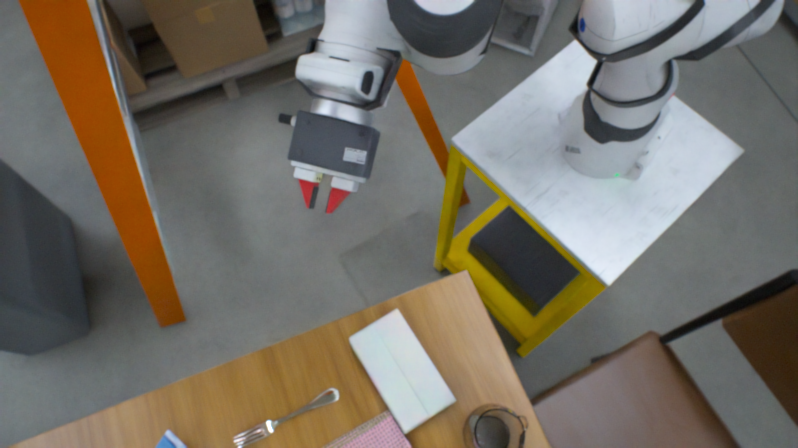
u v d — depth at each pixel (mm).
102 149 948
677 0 654
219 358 1642
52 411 1594
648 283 1695
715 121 1907
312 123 589
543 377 1597
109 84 839
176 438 834
